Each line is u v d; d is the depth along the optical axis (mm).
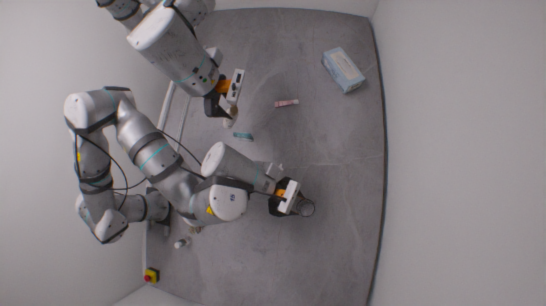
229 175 414
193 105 922
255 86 920
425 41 549
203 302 734
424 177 587
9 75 209
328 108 878
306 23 989
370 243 753
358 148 835
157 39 220
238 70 412
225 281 754
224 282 753
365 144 837
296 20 998
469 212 348
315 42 957
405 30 683
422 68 597
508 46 202
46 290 318
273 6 1121
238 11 1044
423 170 598
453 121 444
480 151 333
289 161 842
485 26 254
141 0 268
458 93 413
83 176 318
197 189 416
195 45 292
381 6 898
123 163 938
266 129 874
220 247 786
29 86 308
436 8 435
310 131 862
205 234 800
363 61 920
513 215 207
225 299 735
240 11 1043
